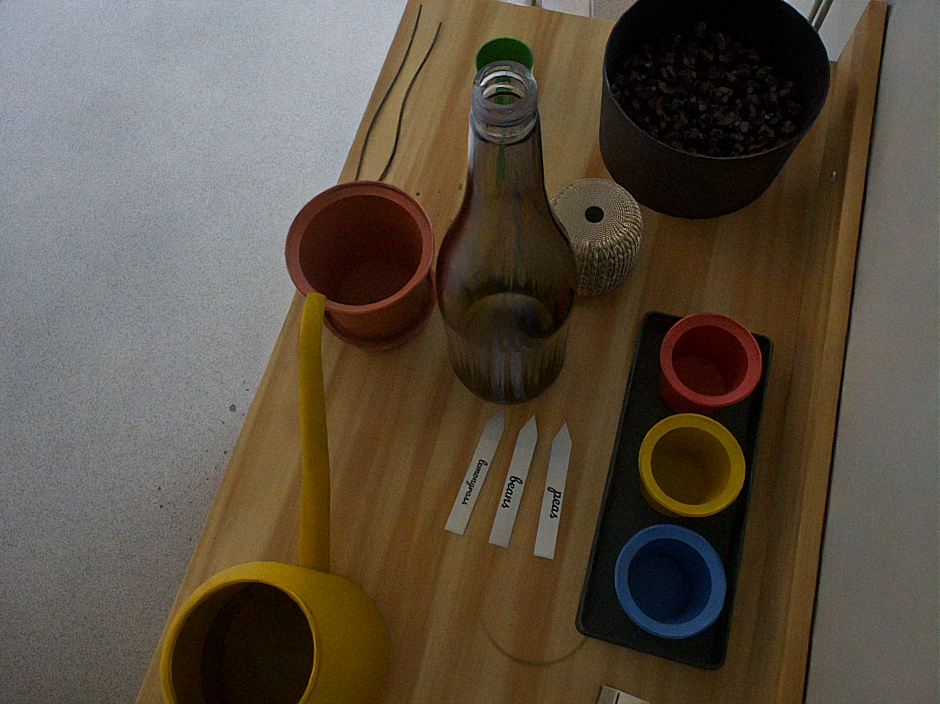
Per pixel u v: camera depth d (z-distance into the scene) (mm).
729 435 520
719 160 559
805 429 527
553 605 546
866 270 533
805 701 458
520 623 543
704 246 640
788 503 525
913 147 501
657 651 507
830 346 531
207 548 569
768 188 656
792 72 633
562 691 527
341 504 577
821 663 448
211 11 1815
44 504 1422
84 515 1412
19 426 1476
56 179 1668
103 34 1803
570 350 612
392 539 566
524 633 540
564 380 604
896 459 413
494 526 565
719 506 504
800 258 632
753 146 613
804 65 616
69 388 1499
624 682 527
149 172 1665
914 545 371
